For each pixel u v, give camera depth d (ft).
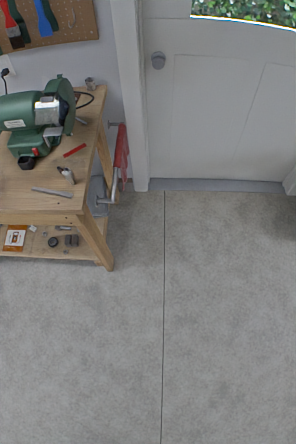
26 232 4.871
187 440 3.759
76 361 4.461
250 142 4.850
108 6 2.392
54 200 2.565
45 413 3.987
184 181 6.120
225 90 3.787
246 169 5.681
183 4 2.585
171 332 4.683
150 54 3.293
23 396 4.117
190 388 4.206
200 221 5.672
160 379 4.301
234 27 2.808
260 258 5.257
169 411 4.027
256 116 4.223
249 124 4.416
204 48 3.154
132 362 4.452
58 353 4.523
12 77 3.217
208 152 5.217
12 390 4.157
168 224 5.661
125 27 2.613
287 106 3.922
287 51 3.003
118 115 4.012
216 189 6.005
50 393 4.171
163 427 3.892
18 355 4.480
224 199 5.898
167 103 4.129
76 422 3.932
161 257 5.342
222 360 4.407
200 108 4.174
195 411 4.007
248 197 5.909
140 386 4.251
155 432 3.852
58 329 4.731
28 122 2.386
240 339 4.562
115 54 3.003
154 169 5.847
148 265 5.276
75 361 4.460
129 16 2.481
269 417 3.842
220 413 3.961
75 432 3.841
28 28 2.490
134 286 5.094
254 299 4.888
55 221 2.793
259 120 4.301
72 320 4.811
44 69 3.155
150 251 5.405
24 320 4.799
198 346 4.547
